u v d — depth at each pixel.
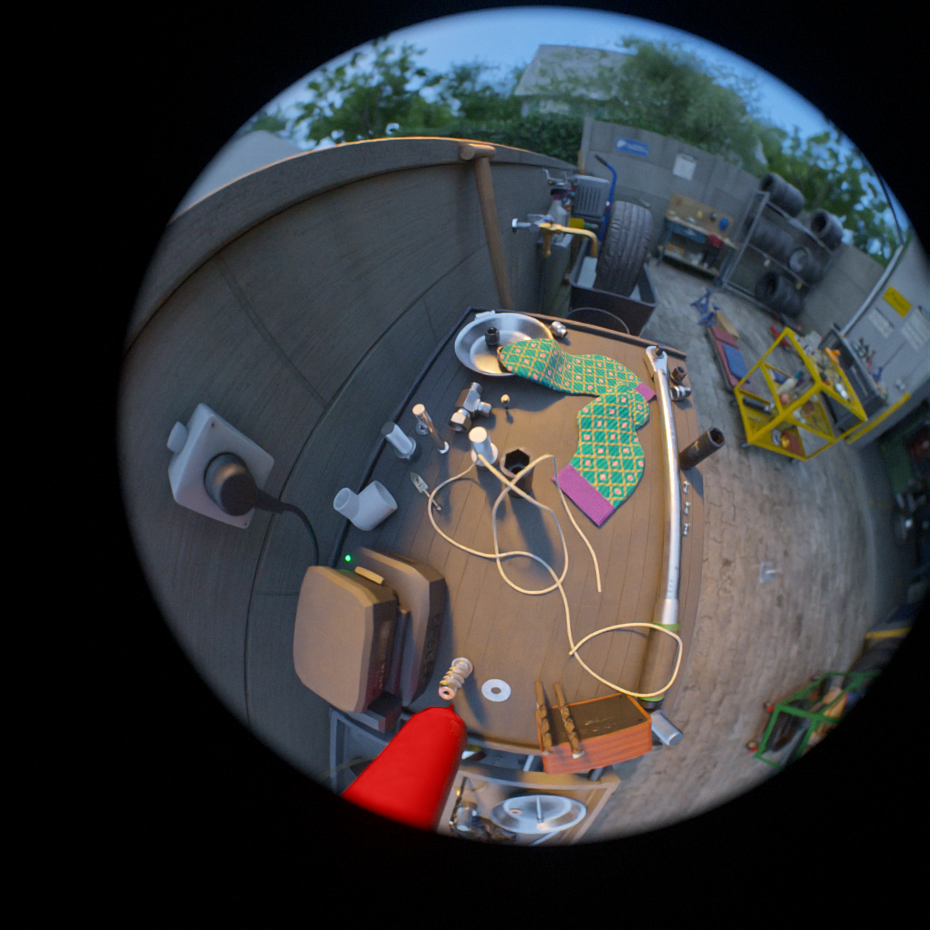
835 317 1.653
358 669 0.077
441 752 0.052
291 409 0.170
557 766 0.063
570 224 1.036
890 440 1.252
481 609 0.198
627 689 0.149
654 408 0.345
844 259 1.133
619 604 0.206
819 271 1.635
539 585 0.216
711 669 0.647
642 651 0.175
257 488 0.095
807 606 0.715
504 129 2.442
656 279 2.698
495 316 0.382
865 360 1.153
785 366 2.088
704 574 0.956
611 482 0.275
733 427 1.474
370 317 0.255
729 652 0.686
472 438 0.227
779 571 0.905
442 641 0.173
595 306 1.038
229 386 0.092
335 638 0.086
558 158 2.835
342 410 0.250
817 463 1.352
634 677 0.157
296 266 0.122
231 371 0.091
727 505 1.163
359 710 0.058
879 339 0.891
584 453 0.292
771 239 1.773
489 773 0.091
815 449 1.435
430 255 0.325
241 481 0.076
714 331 1.933
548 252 0.878
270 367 0.134
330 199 0.114
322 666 0.069
